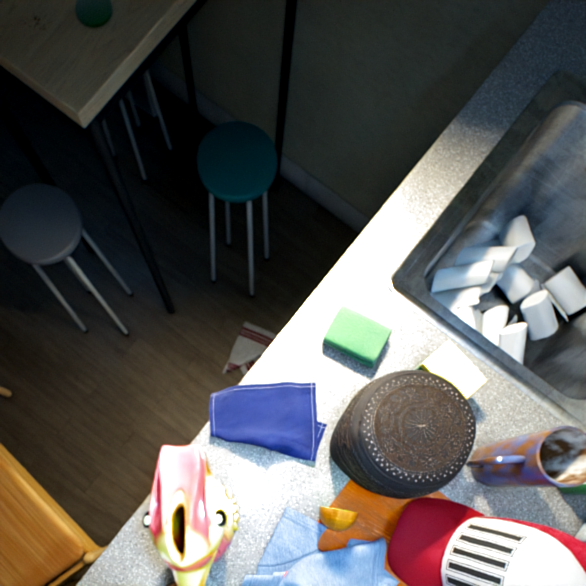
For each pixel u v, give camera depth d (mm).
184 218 1359
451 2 728
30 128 1376
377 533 391
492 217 576
